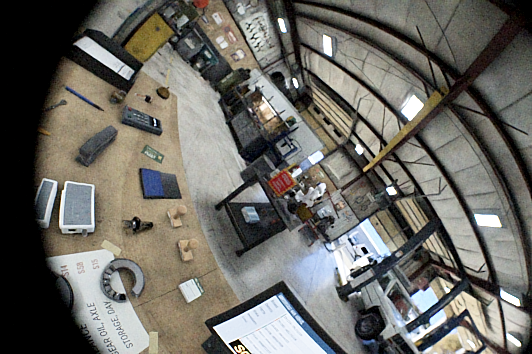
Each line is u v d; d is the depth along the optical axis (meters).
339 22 2.942
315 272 3.064
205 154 2.081
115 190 0.164
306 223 5.004
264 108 4.520
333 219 3.969
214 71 4.351
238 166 3.127
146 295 0.123
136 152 0.260
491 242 2.093
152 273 0.165
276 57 5.542
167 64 1.858
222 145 2.916
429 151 3.440
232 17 2.857
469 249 3.060
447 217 3.819
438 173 3.477
